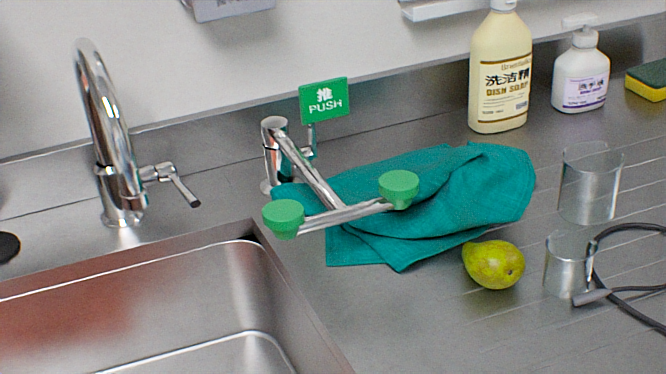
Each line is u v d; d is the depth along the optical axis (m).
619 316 0.943
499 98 1.220
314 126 1.129
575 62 1.245
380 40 1.218
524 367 0.892
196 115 1.171
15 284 1.057
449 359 0.908
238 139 1.209
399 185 0.959
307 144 1.255
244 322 1.231
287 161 1.133
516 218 1.040
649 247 1.035
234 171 1.214
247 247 1.140
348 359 0.916
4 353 1.113
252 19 1.130
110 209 1.111
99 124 1.040
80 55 0.881
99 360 1.179
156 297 1.149
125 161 0.863
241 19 1.124
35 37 1.039
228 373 1.181
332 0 1.155
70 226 1.130
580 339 0.919
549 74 1.340
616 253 1.029
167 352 1.213
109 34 1.072
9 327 1.092
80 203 1.171
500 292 0.987
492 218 1.032
